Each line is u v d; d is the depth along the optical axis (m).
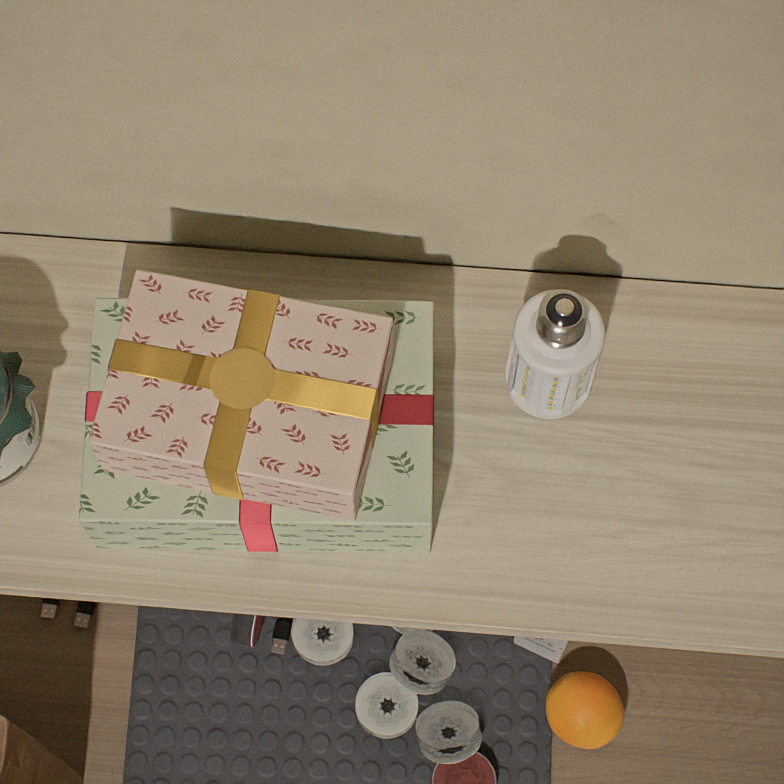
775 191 0.938
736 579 0.993
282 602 0.993
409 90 0.871
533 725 1.561
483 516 1.007
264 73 0.867
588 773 1.550
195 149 0.950
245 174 0.973
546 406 1.014
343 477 0.902
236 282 1.058
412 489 0.951
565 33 0.809
